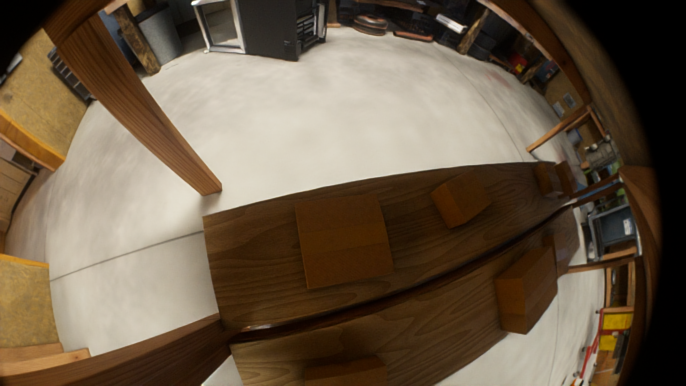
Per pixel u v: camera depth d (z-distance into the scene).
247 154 0.768
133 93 0.215
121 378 0.114
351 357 0.427
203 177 0.600
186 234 0.691
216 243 0.473
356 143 0.796
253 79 0.878
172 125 0.371
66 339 0.499
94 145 0.788
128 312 0.606
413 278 0.472
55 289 0.562
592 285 0.699
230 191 0.732
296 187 0.743
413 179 0.530
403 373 0.418
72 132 0.785
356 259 0.417
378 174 0.768
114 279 0.631
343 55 0.961
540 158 0.921
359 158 0.780
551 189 0.496
